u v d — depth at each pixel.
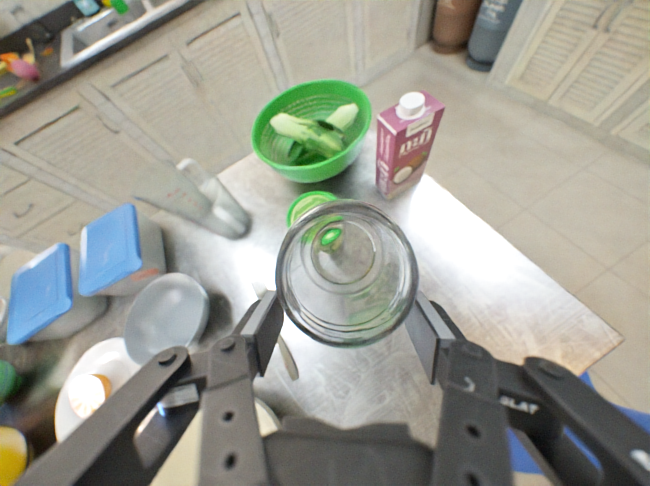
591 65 1.077
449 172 1.320
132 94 1.128
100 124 1.153
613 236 1.012
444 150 1.389
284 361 0.349
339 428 0.052
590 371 0.849
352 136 0.487
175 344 0.389
